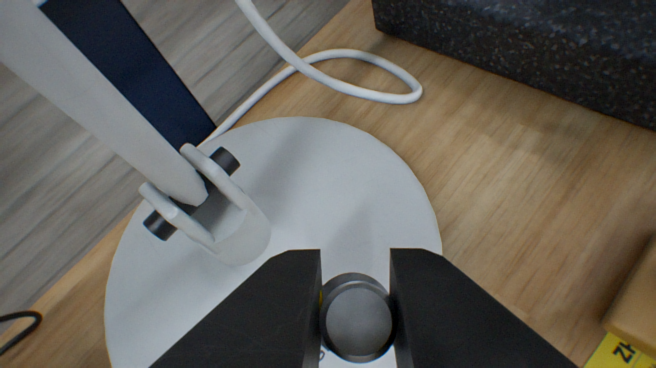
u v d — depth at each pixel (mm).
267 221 195
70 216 336
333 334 95
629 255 188
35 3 214
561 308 184
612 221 197
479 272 201
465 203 221
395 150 250
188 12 321
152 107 340
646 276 166
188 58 342
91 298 251
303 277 105
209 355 79
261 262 191
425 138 249
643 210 196
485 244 207
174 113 360
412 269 106
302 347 79
